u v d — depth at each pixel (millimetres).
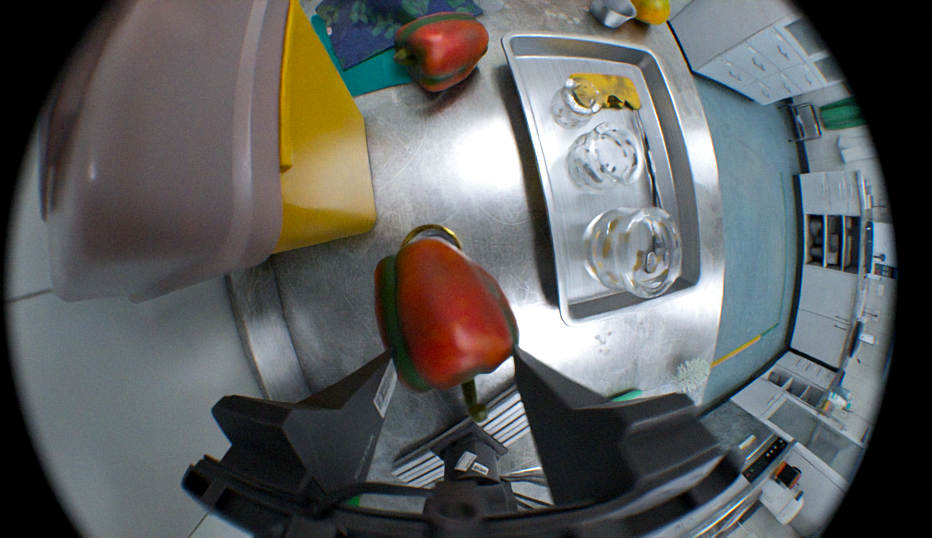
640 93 205
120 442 50
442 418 287
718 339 1208
